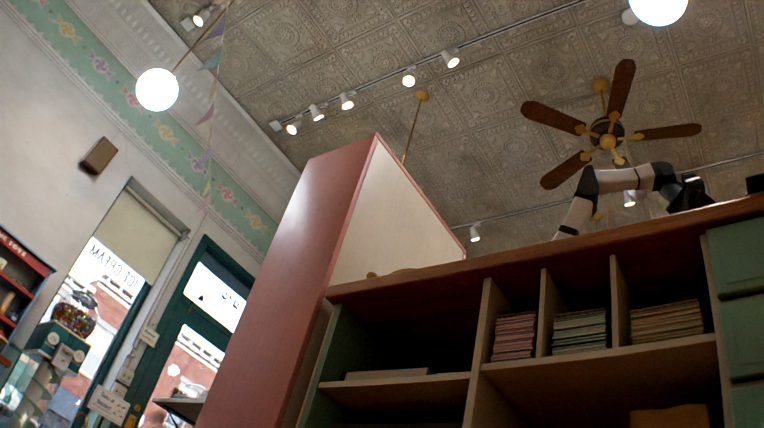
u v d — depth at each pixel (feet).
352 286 4.584
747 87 12.048
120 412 11.462
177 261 15.046
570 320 3.401
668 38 11.775
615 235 3.394
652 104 13.271
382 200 5.975
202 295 15.092
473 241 19.132
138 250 14.441
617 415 3.601
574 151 15.112
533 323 3.538
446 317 4.503
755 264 2.714
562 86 13.613
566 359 3.167
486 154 15.996
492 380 3.546
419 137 16.101
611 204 16.278
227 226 16.871
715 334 2.682
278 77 15.532
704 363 2.869
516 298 4.079
